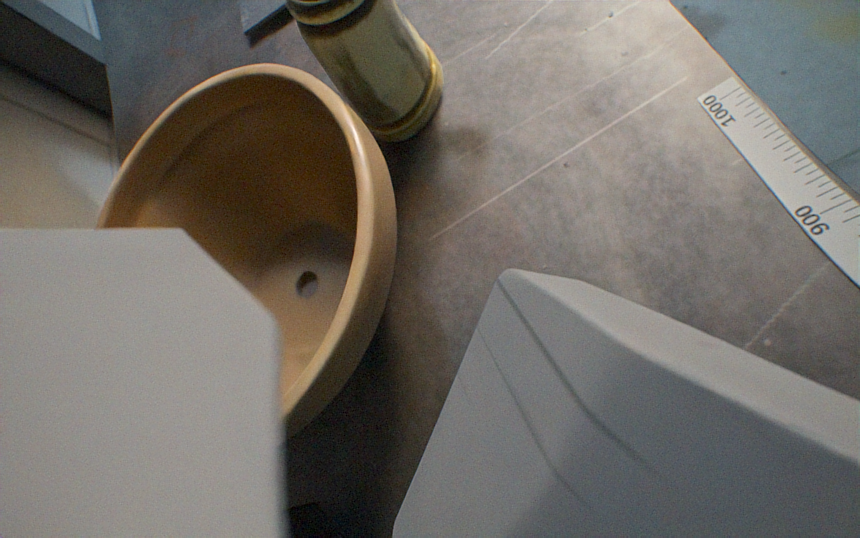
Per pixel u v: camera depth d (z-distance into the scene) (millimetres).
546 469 54
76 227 659
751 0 1199
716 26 1220
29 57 707
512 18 426
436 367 382
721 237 316
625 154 356
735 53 1184
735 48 1187
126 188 412
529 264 368
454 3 458
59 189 667
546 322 58
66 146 716
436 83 427
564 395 53
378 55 356
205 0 650
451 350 379
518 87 408
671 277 324
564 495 52
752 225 309
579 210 361
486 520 63
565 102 386
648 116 355
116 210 412
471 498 68
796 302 290
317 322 430
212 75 599
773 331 291
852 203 289
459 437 74
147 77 668
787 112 1106
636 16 377
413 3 481
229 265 466
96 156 757
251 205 460
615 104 368
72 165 707
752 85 1151
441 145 427
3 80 700
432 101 429
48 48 702
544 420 55
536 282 61
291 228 467
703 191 327
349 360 290
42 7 706
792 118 1098
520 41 417
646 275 331
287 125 398
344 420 406
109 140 802
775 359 288
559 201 370
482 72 426
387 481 377
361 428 398
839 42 1103
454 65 441
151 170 419
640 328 52
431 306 396
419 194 426
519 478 58
